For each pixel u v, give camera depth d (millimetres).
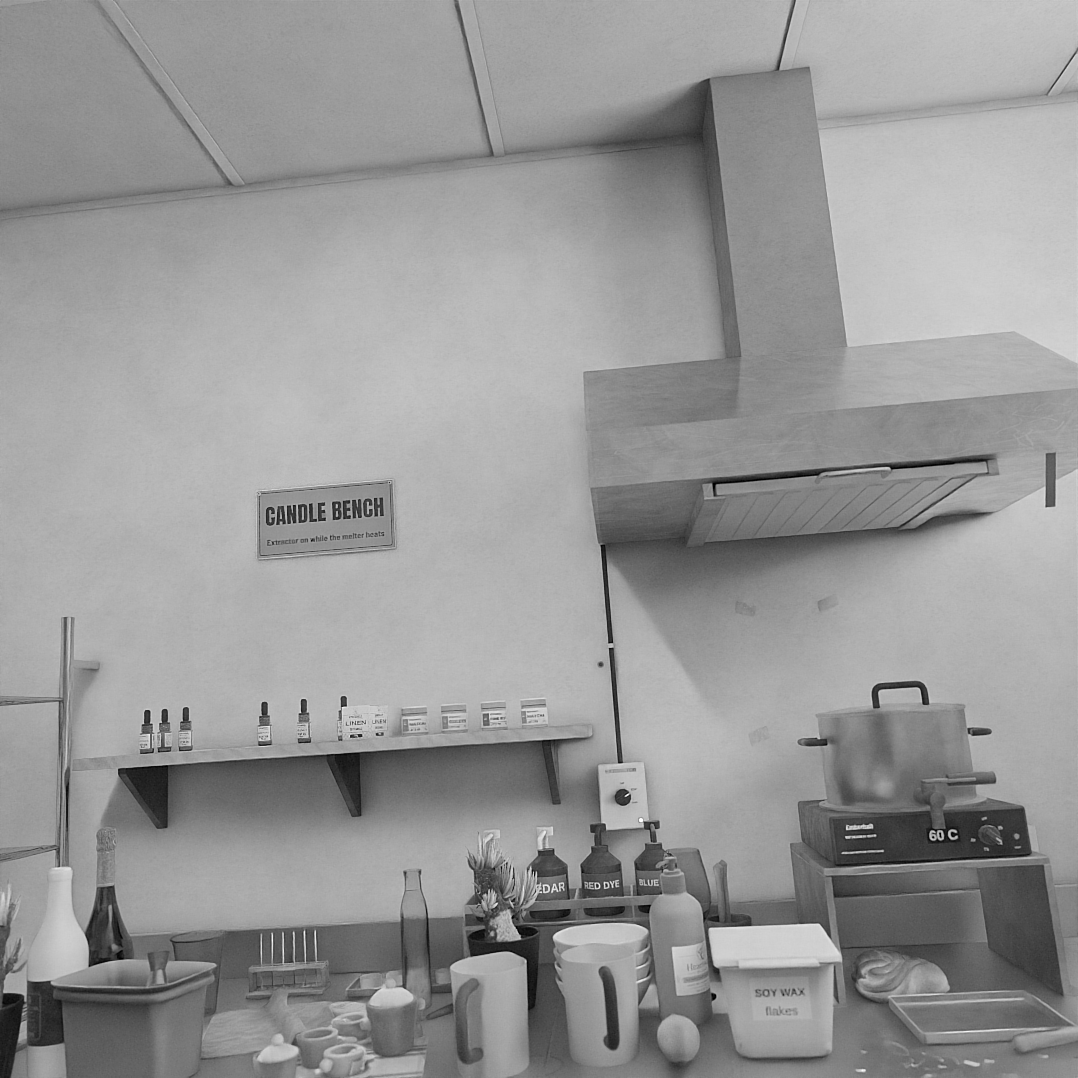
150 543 2049
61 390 2132
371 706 1765
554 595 1954
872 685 1868
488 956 1363
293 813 1919
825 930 1494
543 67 1860
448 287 2097
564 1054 1316
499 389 2044
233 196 2183
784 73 1908
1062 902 1752
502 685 1930
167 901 1909
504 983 1263
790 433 1460
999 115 2059
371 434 2051
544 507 1989
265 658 1982
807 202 1855
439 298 2094
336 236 2143
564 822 1871
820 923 1531
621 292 2060
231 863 1912
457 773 1906
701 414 1506
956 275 2003
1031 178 2027
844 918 1779
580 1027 1277
